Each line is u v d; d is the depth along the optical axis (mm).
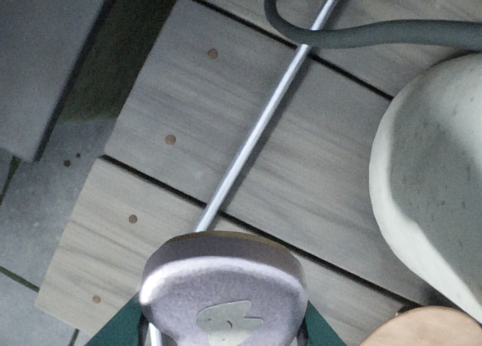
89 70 517
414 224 320
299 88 412
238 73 410
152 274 227
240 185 417
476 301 254
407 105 365
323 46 248
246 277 226
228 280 226
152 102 409
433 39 162
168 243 249
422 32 166
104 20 440
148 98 409
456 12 410
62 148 1252
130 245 417
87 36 423
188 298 230
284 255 239
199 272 225
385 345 361
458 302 305
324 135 416
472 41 148
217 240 236
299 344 245
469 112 259
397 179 344
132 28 616
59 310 420
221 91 410
